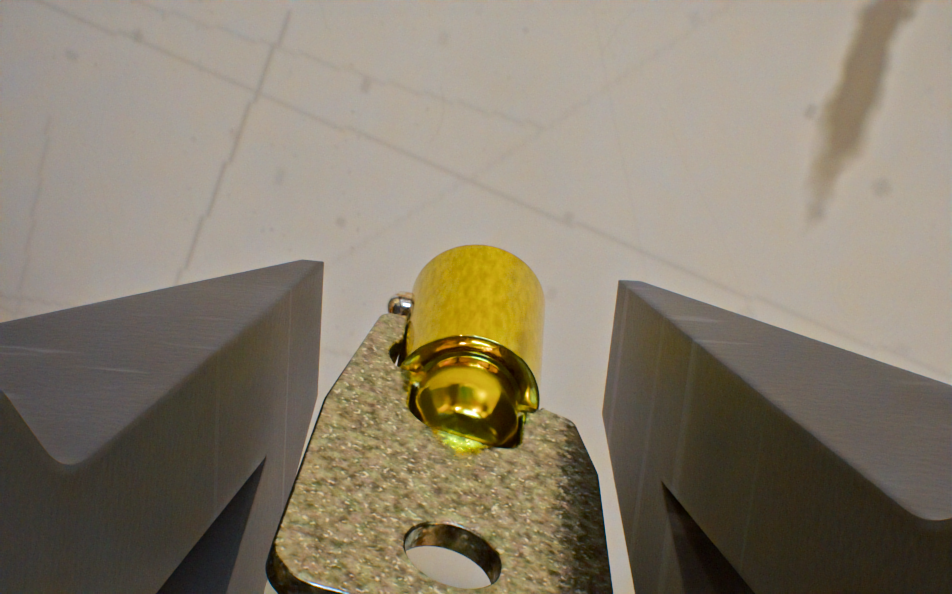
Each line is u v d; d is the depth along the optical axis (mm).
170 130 167
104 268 173
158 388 77
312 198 165
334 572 92
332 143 163
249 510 100
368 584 92
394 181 163
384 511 98
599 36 153
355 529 96
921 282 154
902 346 156
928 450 75
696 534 101
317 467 100
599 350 163
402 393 109
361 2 158
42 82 168
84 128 169
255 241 168
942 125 149
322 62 161
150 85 166
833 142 151
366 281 167
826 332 157
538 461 107
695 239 157
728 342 98
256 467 100
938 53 147
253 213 167
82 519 65
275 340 102
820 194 153
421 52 158
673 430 101
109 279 174
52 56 167
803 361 93
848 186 152
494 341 110
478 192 161
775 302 158
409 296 121
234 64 163
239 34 162
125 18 164
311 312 114
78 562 66
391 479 101
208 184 168
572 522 102
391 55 159
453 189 162
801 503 78
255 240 168
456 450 105
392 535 96
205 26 162
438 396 107
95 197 171
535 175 159
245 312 97
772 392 85
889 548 67
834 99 150
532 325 116
